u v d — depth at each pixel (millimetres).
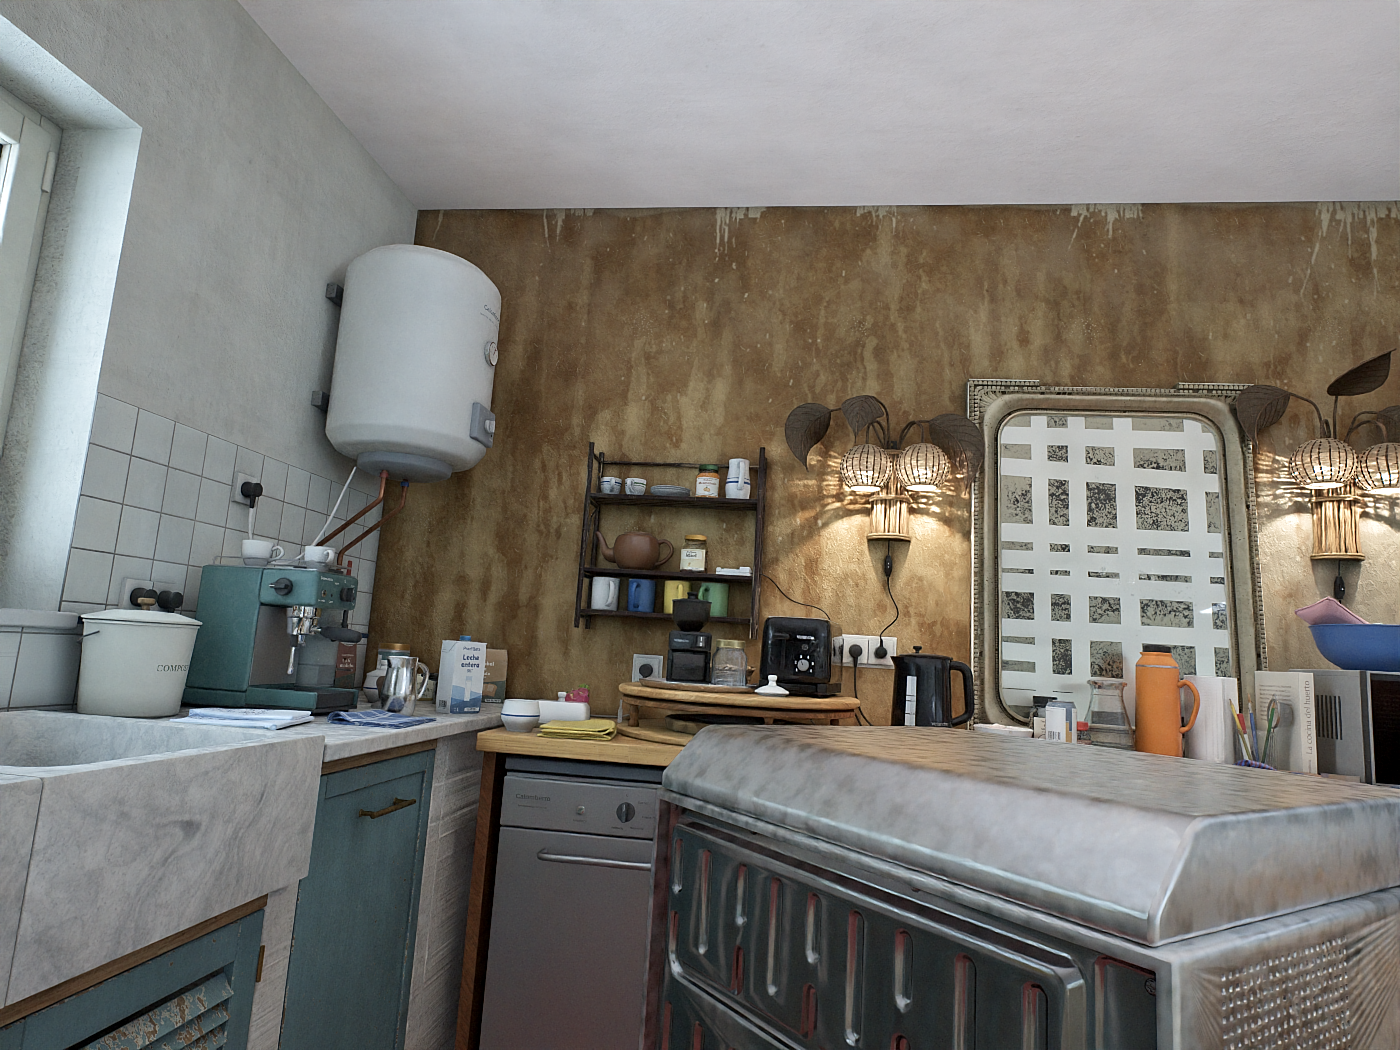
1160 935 627
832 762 1008
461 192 2691
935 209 2583
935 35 1894
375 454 2224
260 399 2064
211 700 1734
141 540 1712
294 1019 1326
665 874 1222
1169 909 637
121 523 1660
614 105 2211
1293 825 761
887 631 2407
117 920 933
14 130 1569
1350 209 2422
